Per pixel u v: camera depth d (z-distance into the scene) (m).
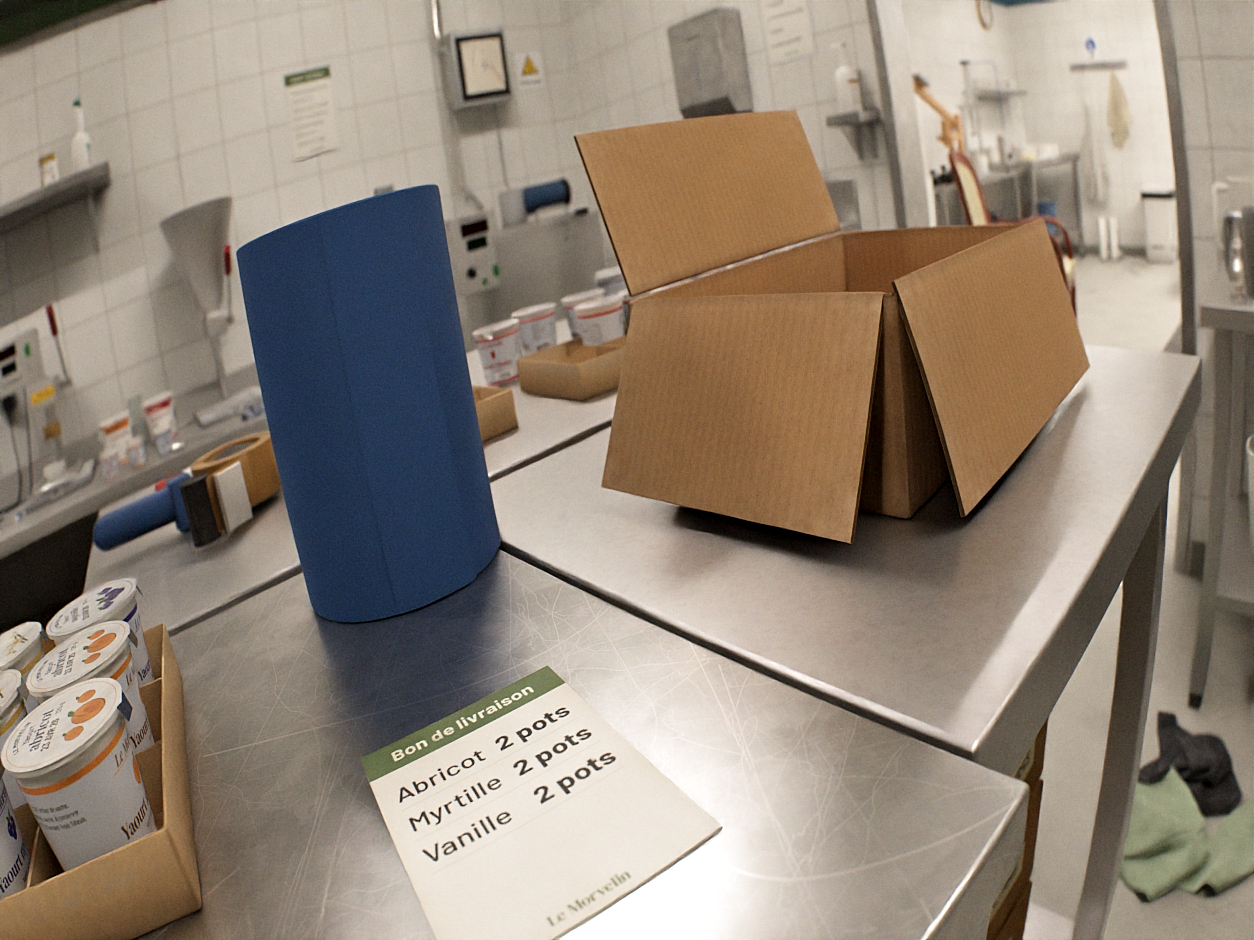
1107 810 0.691
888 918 0.205
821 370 0.438
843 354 0.427
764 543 0.458
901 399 0.422
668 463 0.521
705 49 2.647
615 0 3.126
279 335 0.431
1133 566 0.624
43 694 0.271
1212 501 1.235
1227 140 1.404
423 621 0.457
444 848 0.273
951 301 0.444
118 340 2.376
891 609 0.360
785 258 0.703
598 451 0.693
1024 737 0.295
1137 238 6.198
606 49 3.264
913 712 0.288
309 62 2.736
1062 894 1.101
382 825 0.291
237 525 0.707
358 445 0.445
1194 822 1.063
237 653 0.461
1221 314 1.116
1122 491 0.398
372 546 0.459
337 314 0.426
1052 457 0.467
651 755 0.306
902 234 0.709
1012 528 0.398
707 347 0.511
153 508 0.727
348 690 0.397
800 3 2.398
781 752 0.289
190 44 2.397
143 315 2.433
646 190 0.612
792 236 0.710
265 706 0.393
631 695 0.347
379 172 3.002
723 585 0.423
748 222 0.676
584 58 3.402
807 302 0.453
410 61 3.020
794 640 0.358
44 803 0.217
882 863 0.225
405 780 0.316
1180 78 1.466
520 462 0.723
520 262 2.777
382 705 0.377
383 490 0.454
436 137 3.146
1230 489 1.560
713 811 0.268
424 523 0.469
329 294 0.424
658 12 2.948
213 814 0.306
